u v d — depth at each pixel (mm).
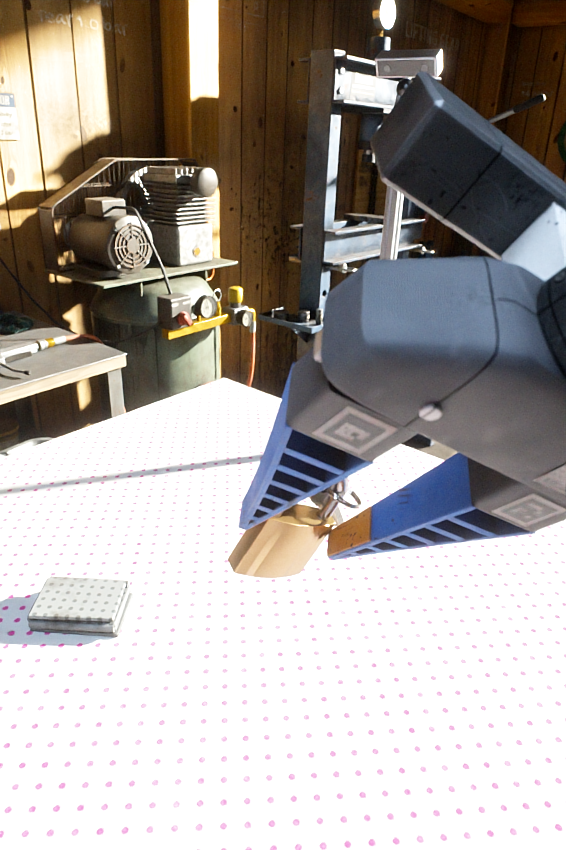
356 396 150
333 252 2217
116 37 1797
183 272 1760
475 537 230
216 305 1657
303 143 2613
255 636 650
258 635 651
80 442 1042
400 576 748
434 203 172
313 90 1992
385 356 139
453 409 149
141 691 579
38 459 983
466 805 485
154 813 472
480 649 642
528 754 529
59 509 855
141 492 904
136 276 1676
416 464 1012
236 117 2269
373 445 180
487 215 175
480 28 3518
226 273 2491
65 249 1757
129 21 1813
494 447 161
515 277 149
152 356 1722
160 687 584
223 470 972
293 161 2599
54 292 1910
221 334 2583
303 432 178
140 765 509
